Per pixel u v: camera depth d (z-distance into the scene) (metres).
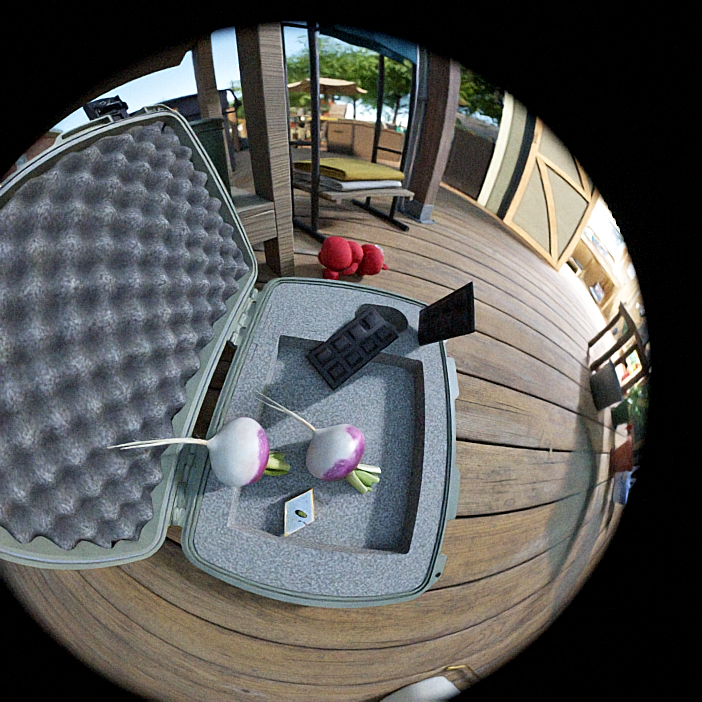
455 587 0.178
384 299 0.335
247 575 0.171
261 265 0.516
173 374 0.209
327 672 0.111
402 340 0.297
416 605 0.176
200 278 0.236
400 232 0.612
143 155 0.100
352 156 1.777
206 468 0.227
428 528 0.183
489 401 0.328
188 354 0.238
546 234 0.654
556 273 0.737
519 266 0.611
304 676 0.106
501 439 0.291
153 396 0.192
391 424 0.274
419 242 0.585
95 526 0.105
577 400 0.287
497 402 0.325
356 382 0.303
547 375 0.341
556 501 0.193
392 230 0.617
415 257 0.535
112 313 0.135
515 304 0.465
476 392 0.339
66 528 0.079
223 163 0.237
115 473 0.138
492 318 0.429
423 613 0.164
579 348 0.382
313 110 0.214
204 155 0.165
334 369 0.288
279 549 0.187
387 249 0.549
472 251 0.599
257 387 0.272
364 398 0.292
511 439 0.287
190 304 0.225
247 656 0.138
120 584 0.185
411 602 0.182
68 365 0.103
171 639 0.136
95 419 0.128
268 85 0.093
